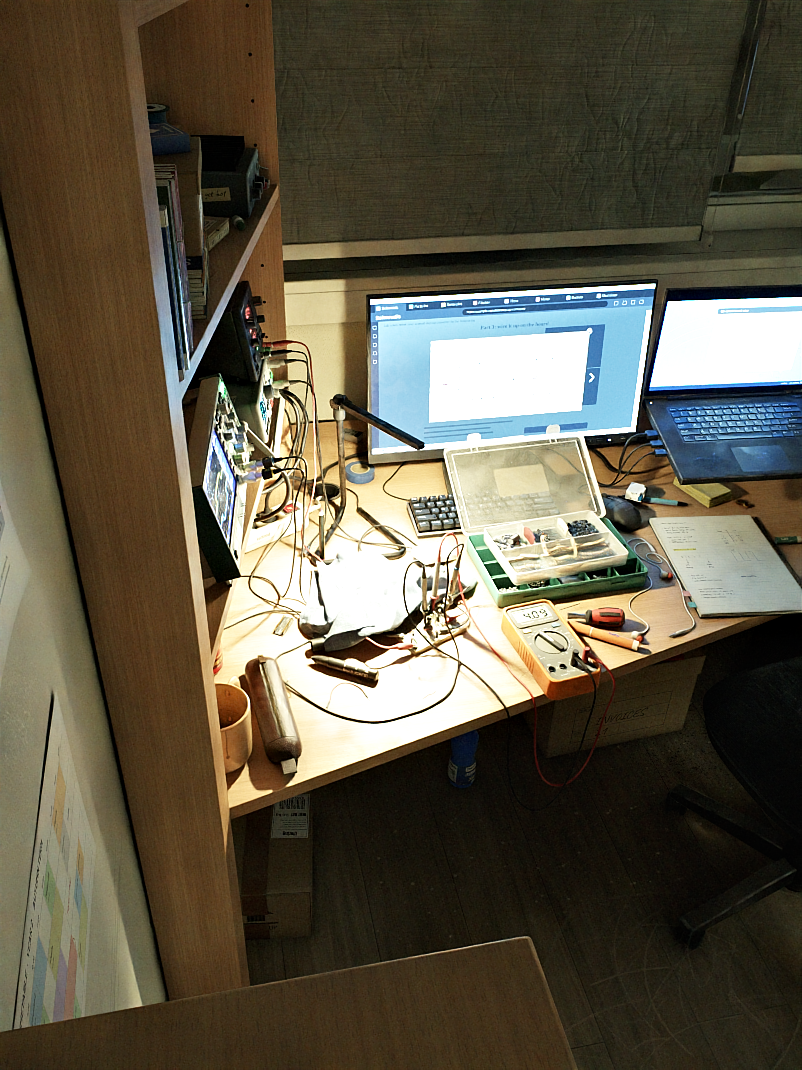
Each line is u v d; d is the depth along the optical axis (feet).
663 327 6.131
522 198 6.702
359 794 7.357
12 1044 0.858
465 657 5.078
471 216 6.701
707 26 6.304
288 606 5.396
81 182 2.506
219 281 3.820
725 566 5.748
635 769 7.623
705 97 6.565
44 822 2.292
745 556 5.838
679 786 7.113
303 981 0.913
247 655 5.054
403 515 6.184
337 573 5.583
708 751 7.798
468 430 6.180
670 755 7.753
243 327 4.789
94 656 3.440
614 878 6.790
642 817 7.236
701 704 8.240
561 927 6.465
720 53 6.421
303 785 4.381
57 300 2.668
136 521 3.126
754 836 6.645
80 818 2.778
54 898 2.315
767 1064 5.746
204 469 3.883
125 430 2.934
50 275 2.625
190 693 3.602
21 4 2.257
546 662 4.876
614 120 6.527
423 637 5.065
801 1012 6.015
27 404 2.641
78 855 2.681
